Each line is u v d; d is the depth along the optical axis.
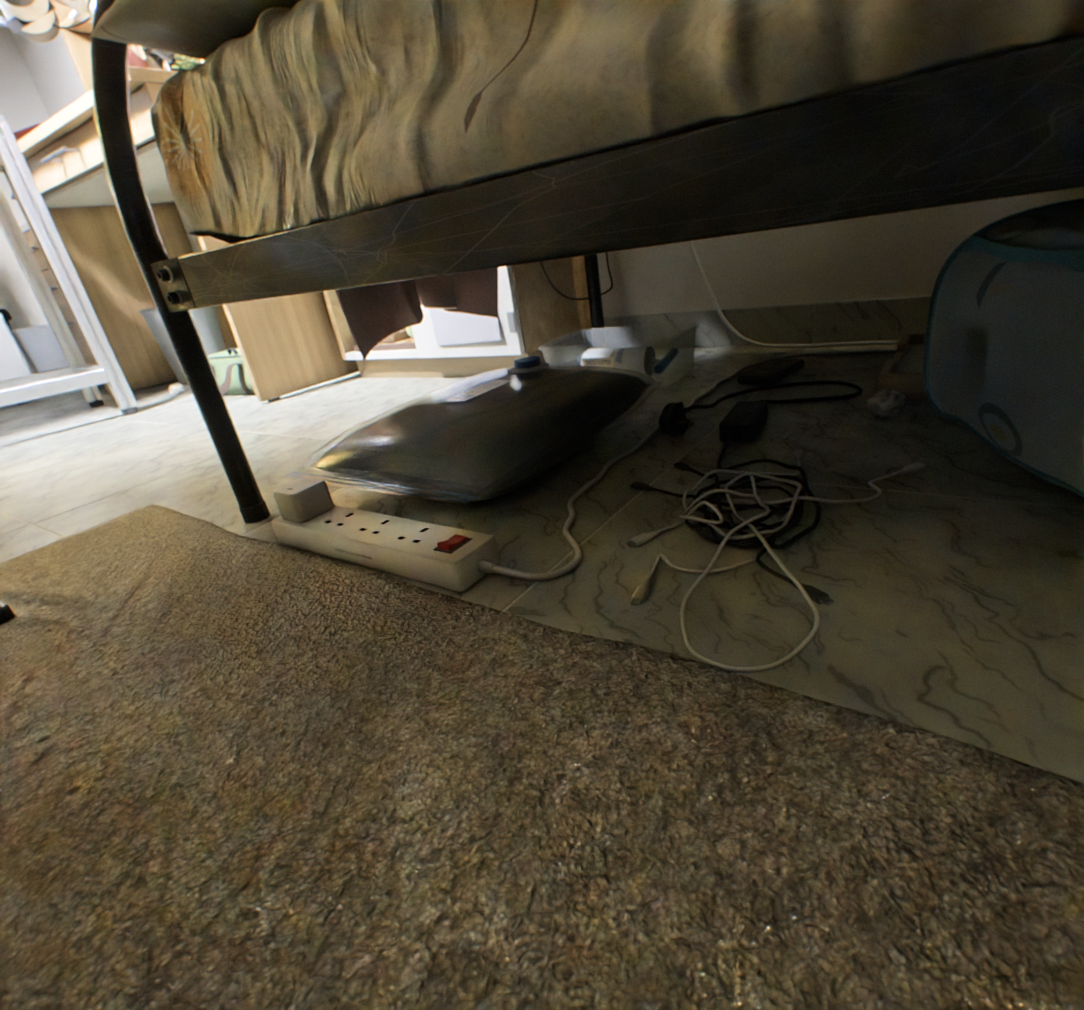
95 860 0.339
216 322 2.183
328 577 0.608
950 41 0.244
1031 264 0.502
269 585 0.613
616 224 0.352
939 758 0.316
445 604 0.528
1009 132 0.245
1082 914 0.242
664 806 0.318
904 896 0.260
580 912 0.274
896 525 0.557
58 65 2.424
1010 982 0.228
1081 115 0.232
